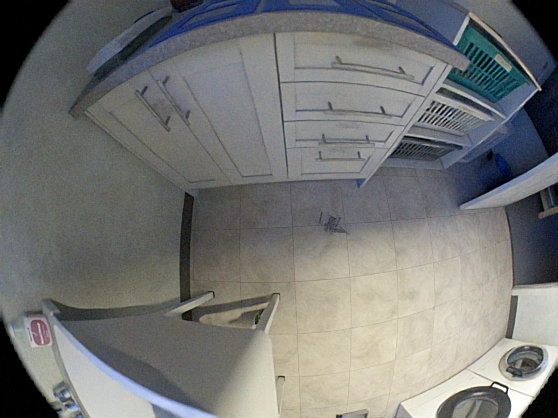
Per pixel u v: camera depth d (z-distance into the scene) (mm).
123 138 425
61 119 170
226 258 967
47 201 171
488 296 778
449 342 733
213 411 99
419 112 413
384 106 425
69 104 181
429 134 711
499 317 692
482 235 919
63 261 215
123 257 481
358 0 221
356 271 924
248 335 363
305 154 680
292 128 529
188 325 384
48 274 149
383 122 484
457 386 480
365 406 661
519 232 876
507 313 678
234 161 711
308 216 1015
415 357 741
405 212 999
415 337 784
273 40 247
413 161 1041
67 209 248
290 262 952
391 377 717
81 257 288
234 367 207
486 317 728
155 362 164
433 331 779
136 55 178
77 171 279
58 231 210
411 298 859
